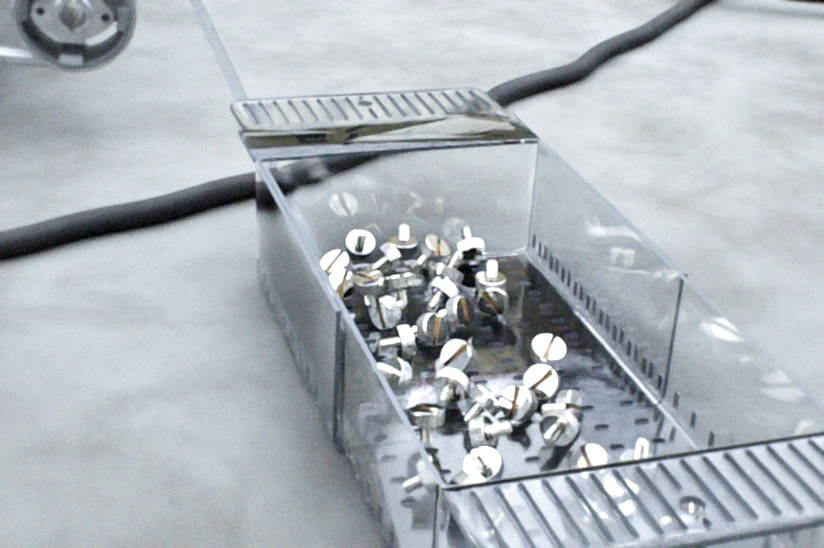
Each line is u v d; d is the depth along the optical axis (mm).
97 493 532
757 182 867
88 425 575
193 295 687
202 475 547
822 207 835
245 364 628
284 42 1092
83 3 822
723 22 1215
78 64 838
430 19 1175
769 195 848
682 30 1184
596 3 1253
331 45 1091
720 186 858
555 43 1128
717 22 1214
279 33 1114
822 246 782
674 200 833
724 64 1098
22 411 583
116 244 737
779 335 680
